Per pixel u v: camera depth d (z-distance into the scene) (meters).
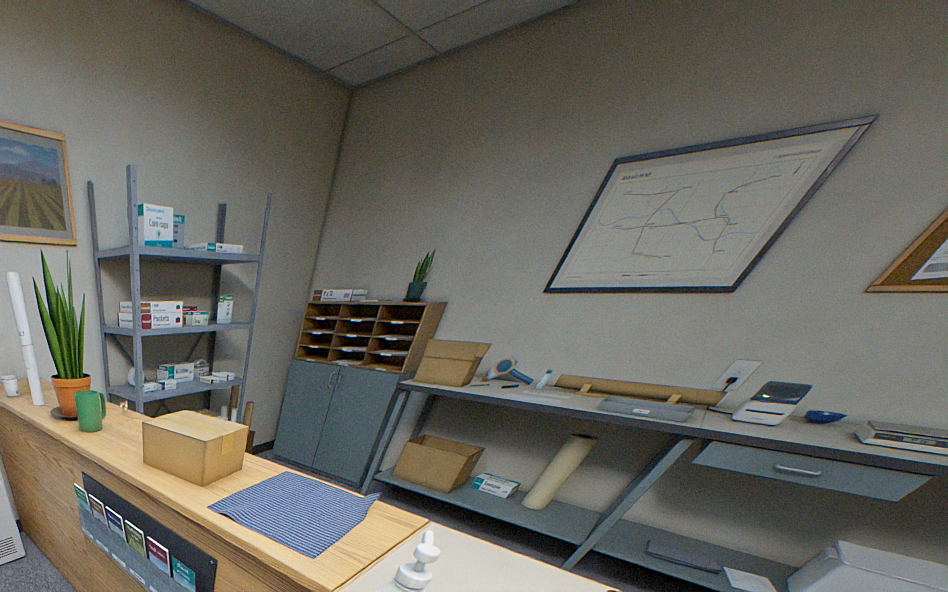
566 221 1.949
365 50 2.020
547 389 2.141
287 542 0.716
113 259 2.031
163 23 1.676
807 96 1.409
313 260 2.946
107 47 1.605
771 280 1.595
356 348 2.808
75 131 1.681
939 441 1.277
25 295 1.884
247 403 2.976
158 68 1.747
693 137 1.606
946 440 1.274
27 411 1.526
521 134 1.954
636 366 1.955
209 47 1.826
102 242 1.974
